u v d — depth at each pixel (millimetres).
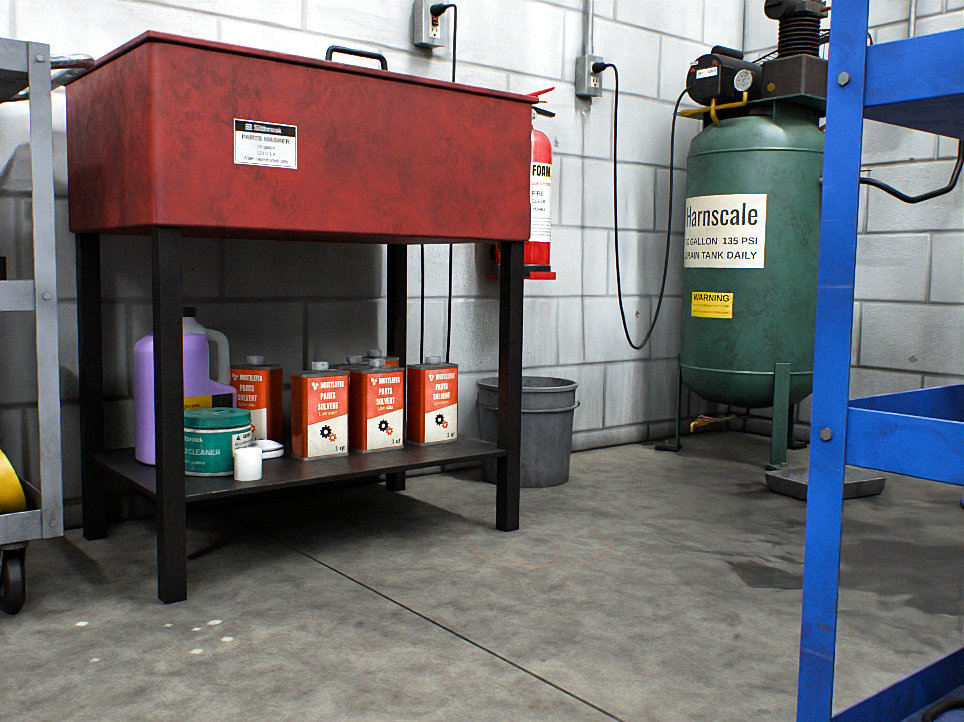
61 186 1815
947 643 1367
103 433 1809
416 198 1694
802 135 2500
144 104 1407
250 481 1590
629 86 2785
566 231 2672
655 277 2930
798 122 2530
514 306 1879
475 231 1786
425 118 1692
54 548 1757
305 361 2184
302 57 1524
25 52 1328
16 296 1347
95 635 1347
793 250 2517
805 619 740
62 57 1384
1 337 1770
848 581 1639
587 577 1640
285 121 1521
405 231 1685
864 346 2812
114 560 1692
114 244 1887
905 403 810
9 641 1320
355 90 1597
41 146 1349
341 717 1113
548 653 1310
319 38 2136
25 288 1354
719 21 3021
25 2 1748
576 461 2646
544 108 2581
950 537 1928
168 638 1341
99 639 1333
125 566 1659
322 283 2192
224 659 1272
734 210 2532
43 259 1363
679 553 1789
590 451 2798
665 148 2909
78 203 1708
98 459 1750
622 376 2872
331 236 1737
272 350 2126
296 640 1341
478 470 2506
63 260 1828
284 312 2137
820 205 2547
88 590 1533
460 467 2500
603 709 1144
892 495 2292
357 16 2192
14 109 1751
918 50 651
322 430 1782
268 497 2152
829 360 713
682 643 1353
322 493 2222
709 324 2604
